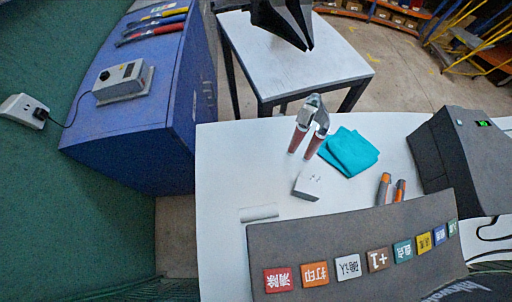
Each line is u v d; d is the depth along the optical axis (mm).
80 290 490
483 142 261
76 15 523
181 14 769
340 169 408
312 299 185
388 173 383
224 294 330
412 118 474
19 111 351
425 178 386
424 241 198
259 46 507
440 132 321
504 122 498
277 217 382
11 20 386
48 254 405
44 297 378
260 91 446
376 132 453
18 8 401
